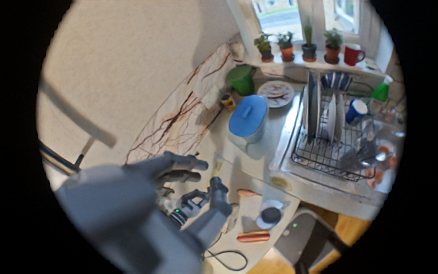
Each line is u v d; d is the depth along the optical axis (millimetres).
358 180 146
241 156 487
